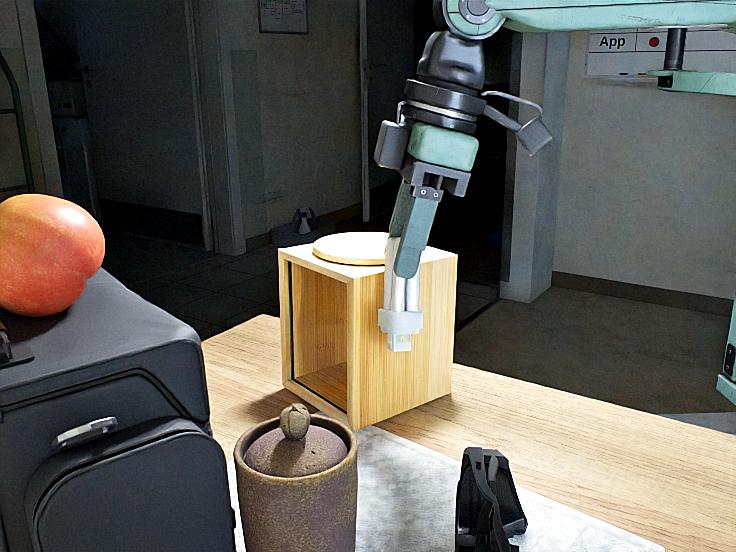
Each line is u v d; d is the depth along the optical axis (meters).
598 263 3.153
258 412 0.691
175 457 0.388
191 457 0.395
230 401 0.714
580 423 0.664
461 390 0.732
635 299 3.095
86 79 4.157
